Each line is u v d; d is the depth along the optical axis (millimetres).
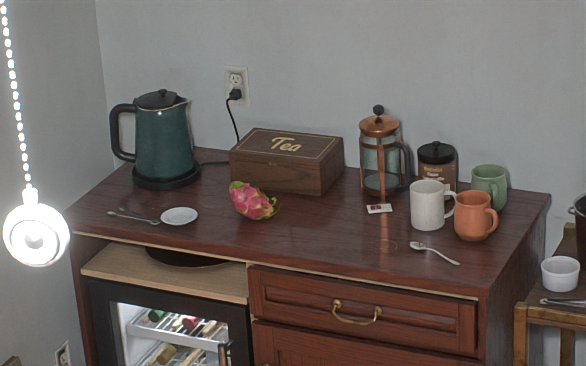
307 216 3569
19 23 3674
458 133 3674
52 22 3808
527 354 3282
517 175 3651
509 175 3661
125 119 4102
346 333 3438
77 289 3748
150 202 3695
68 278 4038
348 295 3364
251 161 3702
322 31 3719
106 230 3593
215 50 3880
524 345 3259
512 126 3601
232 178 3747
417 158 3754
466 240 3401
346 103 3776
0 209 3702
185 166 3764
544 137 3576
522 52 3508
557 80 3499
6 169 3705
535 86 3530
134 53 3995
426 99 3673
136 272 3689
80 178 4031
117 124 3776
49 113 3851
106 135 4128
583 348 3775
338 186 3712
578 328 3186
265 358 3547
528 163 3624
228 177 3802
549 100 3529
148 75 4006
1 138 3668
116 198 3729
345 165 3856
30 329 3895
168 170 3743
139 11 3931
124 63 4024
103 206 3690
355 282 3362
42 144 3840
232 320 3593
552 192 3628
